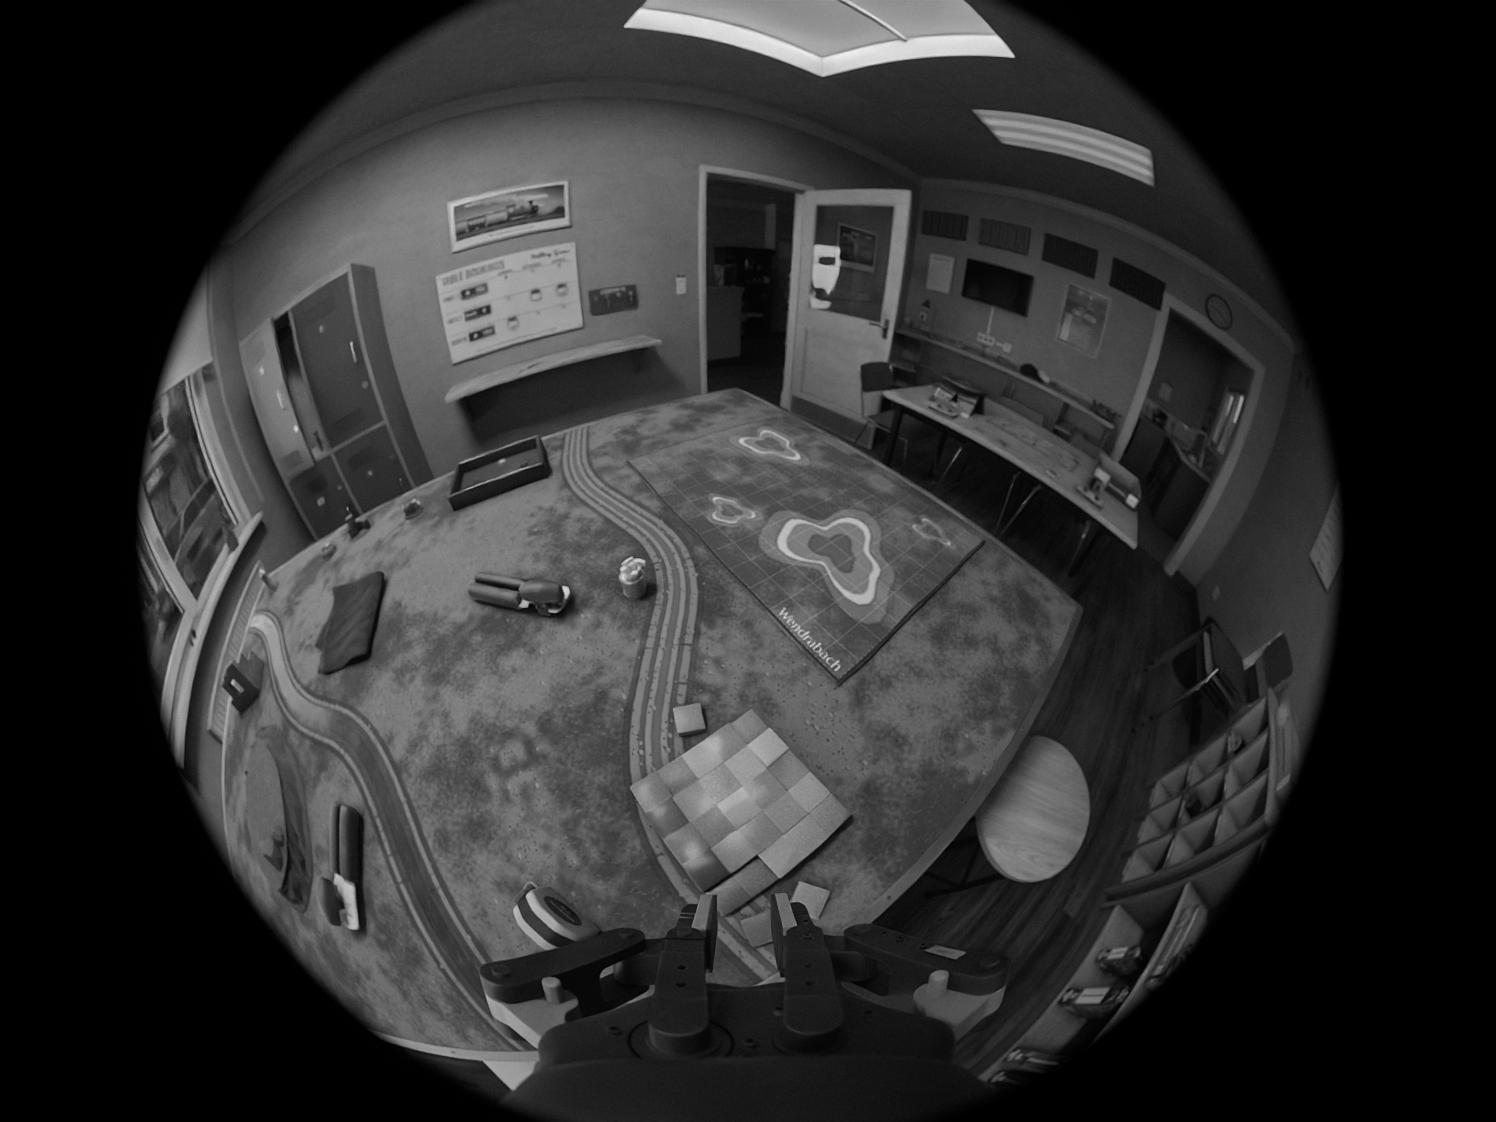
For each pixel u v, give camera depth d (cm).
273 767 14.3
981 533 65.6
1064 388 230.5
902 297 326.7
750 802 30.5
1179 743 78.7
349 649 36.7
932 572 56.6
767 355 530.3
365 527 61.6
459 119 56.0
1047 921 49.3
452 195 91.9
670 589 53.6
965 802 29.8
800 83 95.2
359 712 31.2
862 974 5.6
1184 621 139.5
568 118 93.9
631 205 156.4
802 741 37.1
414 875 18.3
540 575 54.6
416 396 150.6
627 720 38.3
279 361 51.6
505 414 195.5
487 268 134.0
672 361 244.2
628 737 36.8
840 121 141.9
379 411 113.0
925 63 46.5
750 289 604.1
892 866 25.8
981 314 270.6
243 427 55.8
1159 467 326.6
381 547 58.1
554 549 59.3
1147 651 129.0
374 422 113.6
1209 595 123.1
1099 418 182.9
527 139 92.2
